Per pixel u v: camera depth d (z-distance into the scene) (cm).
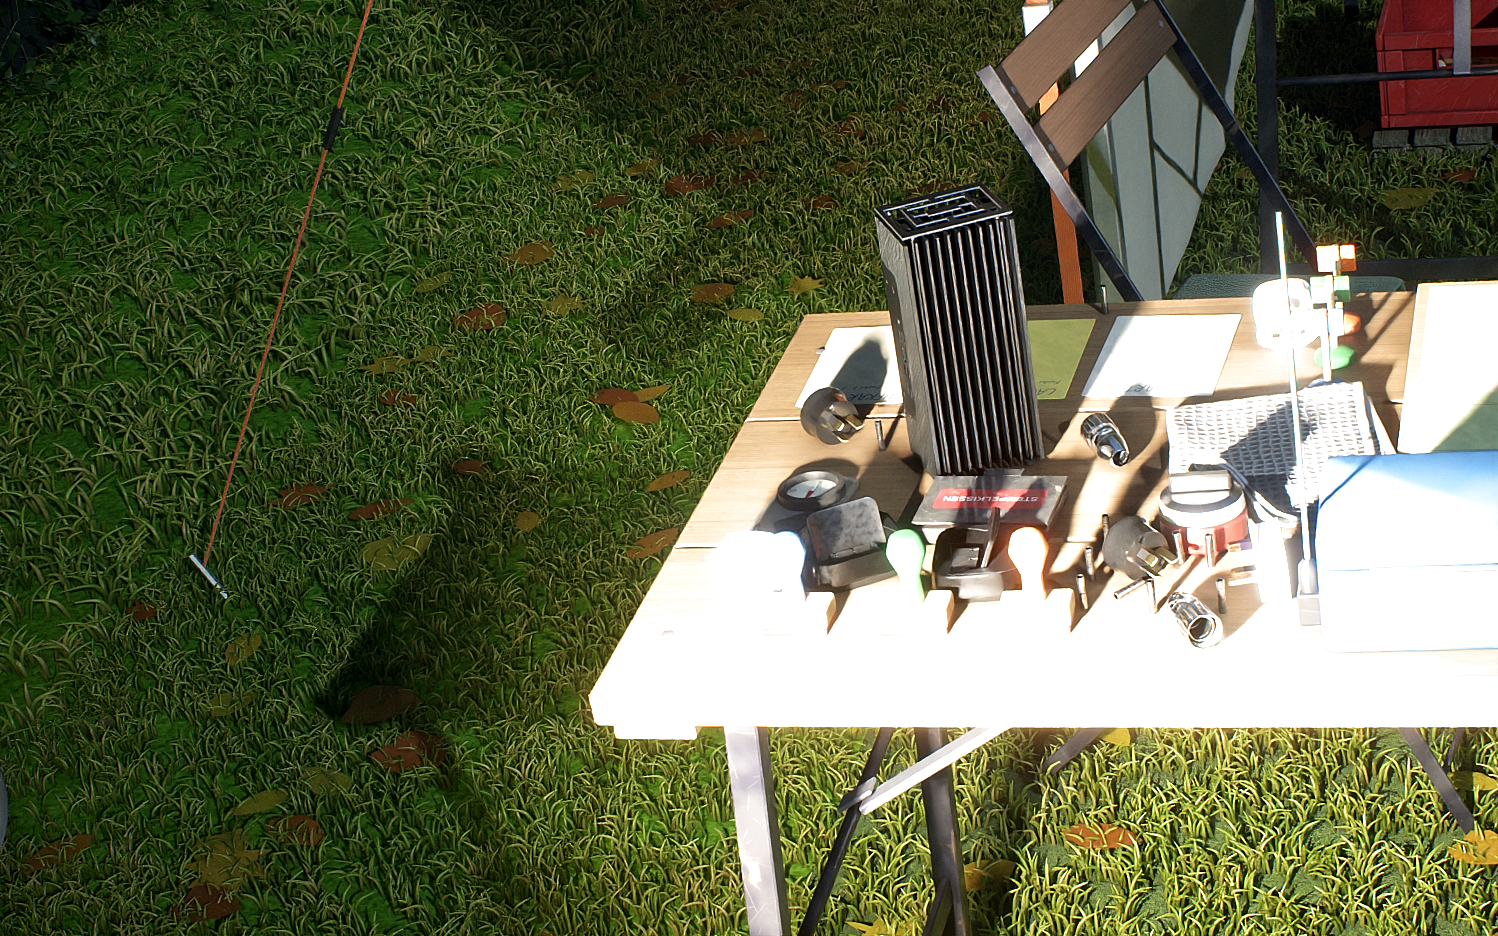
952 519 202.6
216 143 551.0
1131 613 190.1
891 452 217.6
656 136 520.3
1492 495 179.2
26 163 557.7
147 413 433.4
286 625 368.1
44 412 449.0
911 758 312.8
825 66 539.2
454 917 298.2
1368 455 186.7
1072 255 341.4
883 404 225.5
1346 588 178.7
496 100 549.9
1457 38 360.5
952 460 211.1
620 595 360.2
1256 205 442.6
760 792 198.9
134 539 393.5
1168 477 196.4
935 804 258.6
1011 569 193.4
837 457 218.3
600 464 398.0
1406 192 436.0
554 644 350.6
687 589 203.1
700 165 498.2
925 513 204.1
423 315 453.9
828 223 466.7
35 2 596.2
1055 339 231.2
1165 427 214.0
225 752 342.2
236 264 491.3
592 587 364.0
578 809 315.9
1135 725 182.0
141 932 306.4
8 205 543.7
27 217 539.2
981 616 193.0
